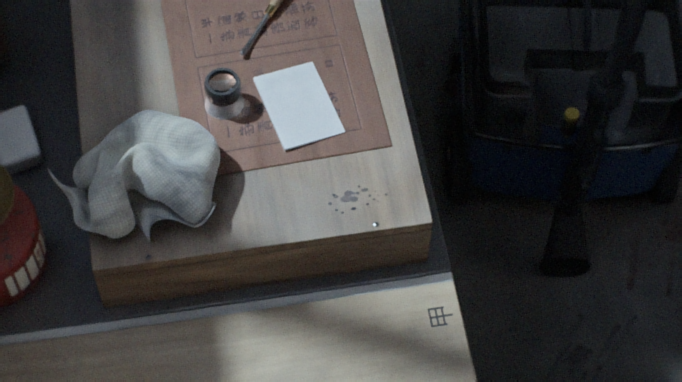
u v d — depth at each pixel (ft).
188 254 4.604
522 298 7.959
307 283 4.884
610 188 7.921
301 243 4.646
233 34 5.054
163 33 5.061
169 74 4.969
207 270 4.704
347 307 4.818
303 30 5.067
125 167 4.565
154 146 4.558
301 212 4.689
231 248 4.617
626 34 6.380
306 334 4.764
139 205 4.682
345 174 4.766
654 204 8.282
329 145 4.818
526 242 8.143
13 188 4.540
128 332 4.759
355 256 4.798
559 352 7.789
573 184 7.447
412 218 4.682
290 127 4.834
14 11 5.480
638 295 7.973
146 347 4.732
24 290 4.801
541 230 8.184
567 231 7.795
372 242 4.727
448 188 8.050
